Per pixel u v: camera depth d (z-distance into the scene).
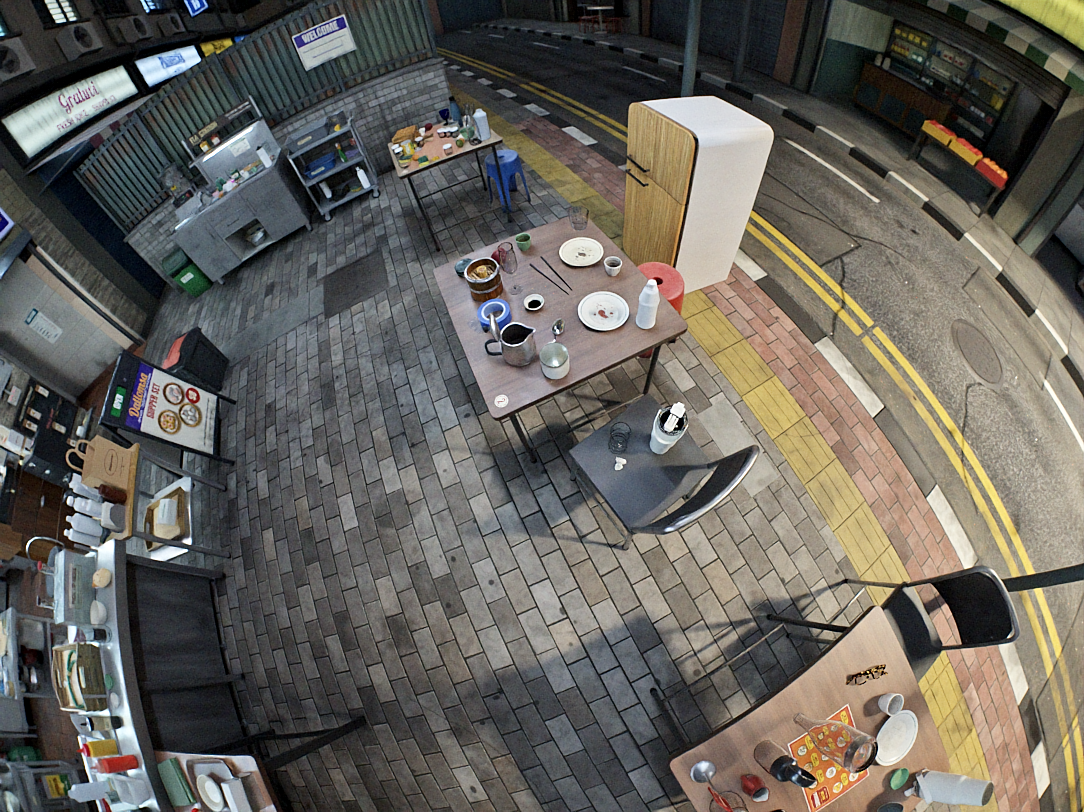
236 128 2.430
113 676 0.526
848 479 1.520
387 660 1.335
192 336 2.031
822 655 0.644
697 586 1.405
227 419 2.142
